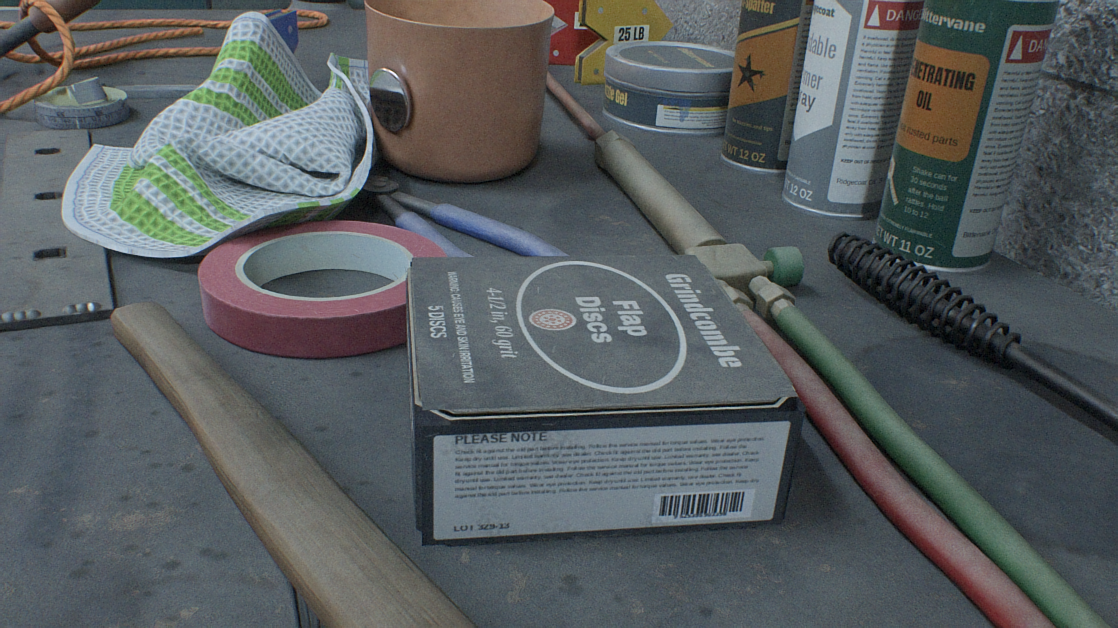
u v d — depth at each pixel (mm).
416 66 586
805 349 427
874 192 613
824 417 375
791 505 343
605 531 320
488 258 400
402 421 377
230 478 289
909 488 335
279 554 261
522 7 665
